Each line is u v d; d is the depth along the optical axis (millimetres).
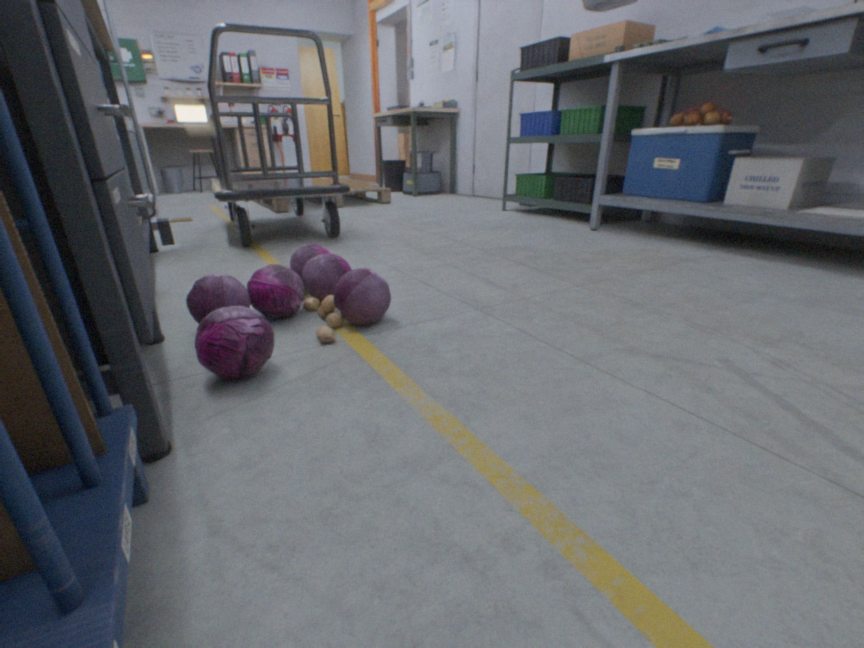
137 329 668
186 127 4893
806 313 1256
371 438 752
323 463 695
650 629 449
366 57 5636
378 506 610
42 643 315
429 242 2267
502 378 937
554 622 458
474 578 506
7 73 508
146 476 674
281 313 1247
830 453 696
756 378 919
